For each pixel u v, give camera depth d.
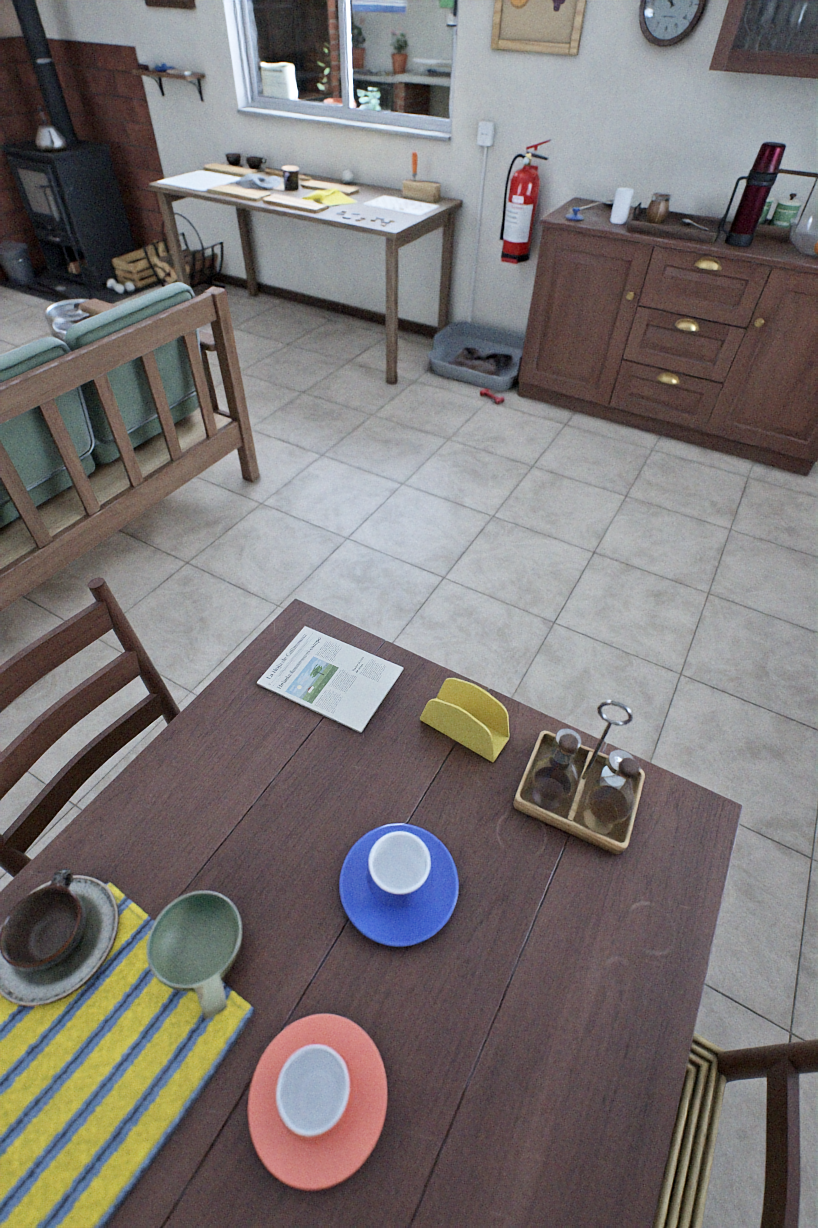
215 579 2.313
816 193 2.534
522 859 0.859
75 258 4.524
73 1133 0.649
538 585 2.321
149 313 2.030
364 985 0.750
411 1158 0.642
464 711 0.921
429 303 3.716
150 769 0.945
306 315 4.055
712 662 2.077
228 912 0.774
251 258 4.104
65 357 1.798
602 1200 0.623
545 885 0.835
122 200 4.186
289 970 0.760
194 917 0.779
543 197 3.050
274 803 0.910
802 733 1.889
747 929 1.499
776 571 2.398
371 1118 0.650
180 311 2.075
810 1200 1.169
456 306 3.640
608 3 2.494
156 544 2.445
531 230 3.073
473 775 0.947
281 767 0.951
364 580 2.323
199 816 0.894
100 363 1.893
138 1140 0.646
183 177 3.454
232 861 0.850
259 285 4.270
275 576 2.330
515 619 2.198
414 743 0.984
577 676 2.026
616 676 2.028
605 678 2.022
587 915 0.810
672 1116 0.669
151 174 4.147
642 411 3.024
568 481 2.795
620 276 2.703
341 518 2.580
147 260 4.078
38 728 0.998
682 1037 0.719
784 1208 0.710
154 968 0.707
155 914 0.801
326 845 0.868
